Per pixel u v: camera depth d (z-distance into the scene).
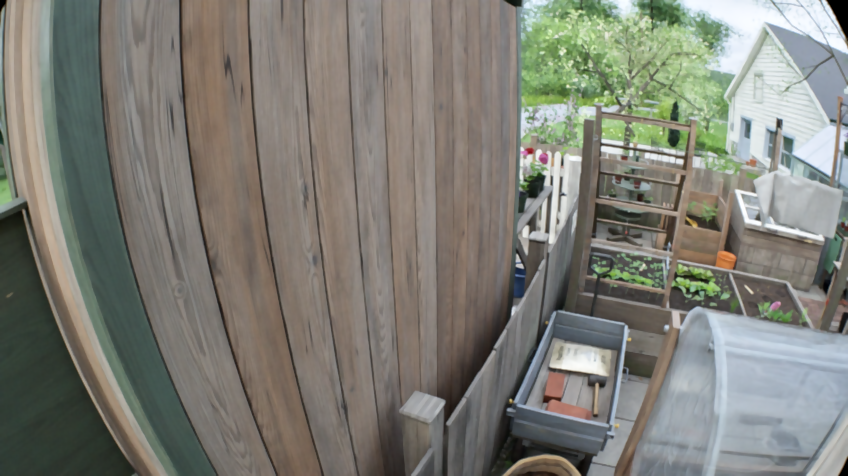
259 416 0.698
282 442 0.763
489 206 1.684
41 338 0.649
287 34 0.612
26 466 0.560
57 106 0.310
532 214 2.560
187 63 0.464
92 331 0.492
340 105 0.774
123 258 0.431
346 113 0.795
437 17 1.049
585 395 2.073
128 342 0.446
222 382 0.612
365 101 0.842
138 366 0.462
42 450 0.617
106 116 0.377
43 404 0.641
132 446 0.732
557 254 2.555
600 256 2.280
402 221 1.069
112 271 0.418
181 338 0.533
